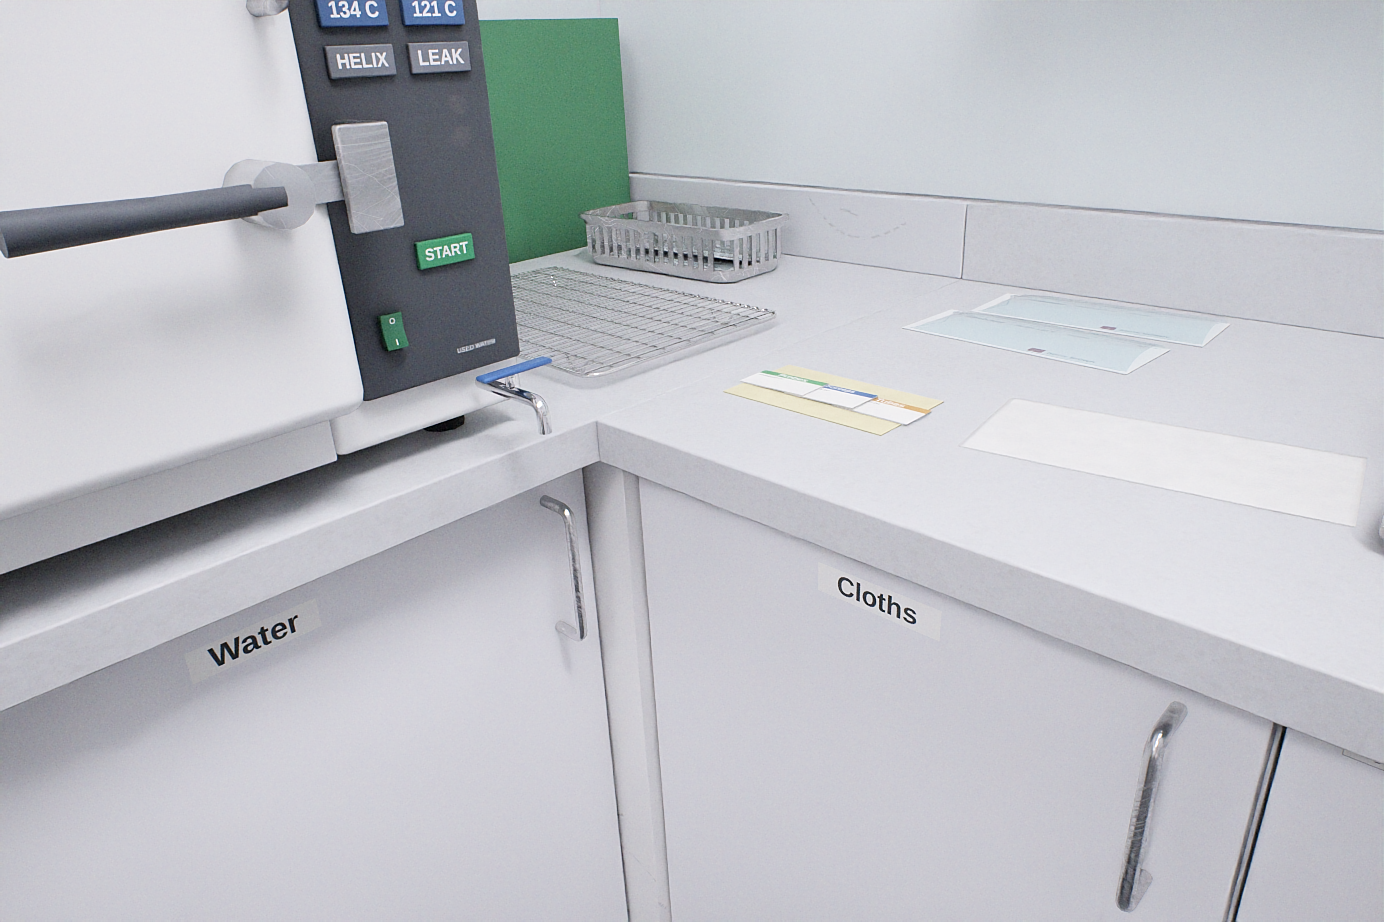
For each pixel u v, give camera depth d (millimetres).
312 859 727
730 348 916
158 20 455
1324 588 487
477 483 688
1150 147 968
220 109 484
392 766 760
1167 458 639
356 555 630
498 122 1260
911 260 1172
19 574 560
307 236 533
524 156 1304
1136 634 485
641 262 1238
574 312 1008
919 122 1138
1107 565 517
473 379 704
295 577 602
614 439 747
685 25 1341
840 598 683
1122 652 494
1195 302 958
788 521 638
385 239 613
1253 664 448
